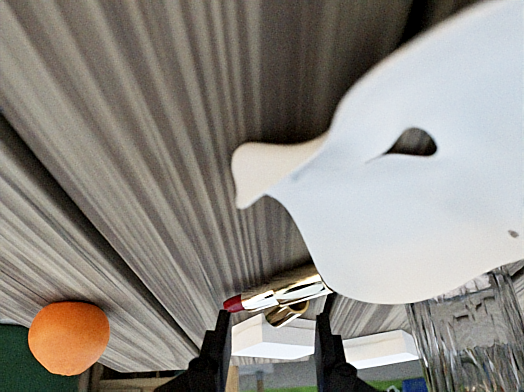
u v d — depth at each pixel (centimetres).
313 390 749.7
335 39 12.2
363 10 11.4
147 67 12.7
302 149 13.3
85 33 11.5
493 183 16.8
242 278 28.8
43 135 15.1
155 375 299.2
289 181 17.5
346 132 13.1
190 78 13.2
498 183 16.7
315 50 12.5
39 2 10.6
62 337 27.7
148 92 13.6
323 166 15.3
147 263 25.6
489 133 15.4
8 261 24.1
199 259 25.6
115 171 17.2
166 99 13.9
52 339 27.6
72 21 11.2
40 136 15.1
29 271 25.5
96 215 20.2
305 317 38.4
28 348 146.4
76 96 13.6
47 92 13.3
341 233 20.8
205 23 11.5
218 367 20.9
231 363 56.5
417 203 19.4
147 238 22.7
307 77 13.4
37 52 12.0
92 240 23.0
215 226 21.9
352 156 13.9
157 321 36.4
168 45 12.1
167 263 25.8
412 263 20.9
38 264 24.7
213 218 21.2
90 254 23.8
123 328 37.8
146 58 12.4
